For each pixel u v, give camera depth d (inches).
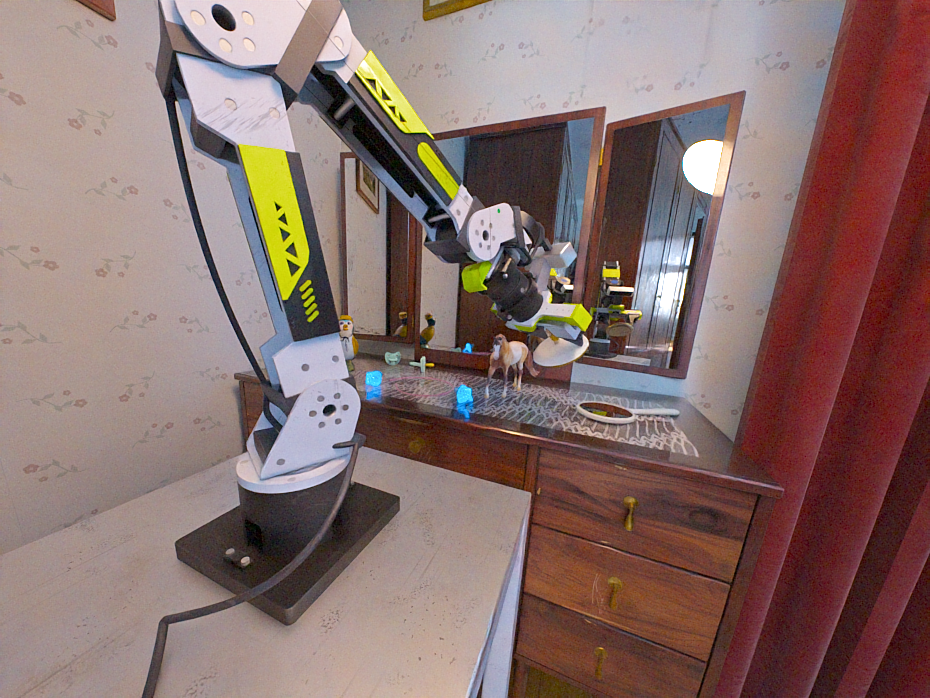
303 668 7.50
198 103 7.05
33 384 21.33
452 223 14.08
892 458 18.84
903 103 16.43
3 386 20.18
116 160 23.63
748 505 17.04
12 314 20.16
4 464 20.60
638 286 30.07
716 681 19.34
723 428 32.29
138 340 26.24
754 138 27.49
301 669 7.48
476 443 22.86
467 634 8.51
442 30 35.79
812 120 25.92
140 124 24.59
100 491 25.20
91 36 21.63
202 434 31.82
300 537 10.10
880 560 20.79
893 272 19.03
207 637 8.04
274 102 7.99
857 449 20.11
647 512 19.14
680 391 33.19
